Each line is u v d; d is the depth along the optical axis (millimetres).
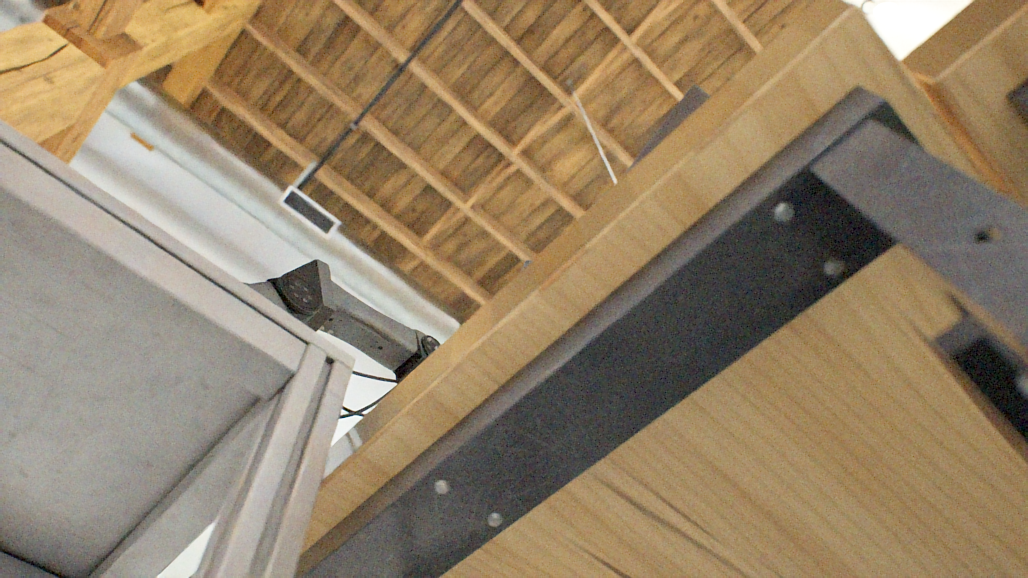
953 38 377
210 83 5338
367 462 507
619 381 431
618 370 427
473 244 6261
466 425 472
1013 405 244
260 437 447
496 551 561
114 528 613
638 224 409
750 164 391
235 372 478
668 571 578
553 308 439
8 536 617
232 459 521
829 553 568
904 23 2615
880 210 300
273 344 482
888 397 482
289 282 868
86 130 3005
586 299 436
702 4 5015
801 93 370
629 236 413
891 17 2484
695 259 387
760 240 381
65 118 2630
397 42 5219
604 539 555
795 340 455
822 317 446
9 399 535
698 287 396
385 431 492
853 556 571
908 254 285
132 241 450
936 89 372
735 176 394
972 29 370
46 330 502
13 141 431
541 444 458
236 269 5074
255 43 5314
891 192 301
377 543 507
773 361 464
